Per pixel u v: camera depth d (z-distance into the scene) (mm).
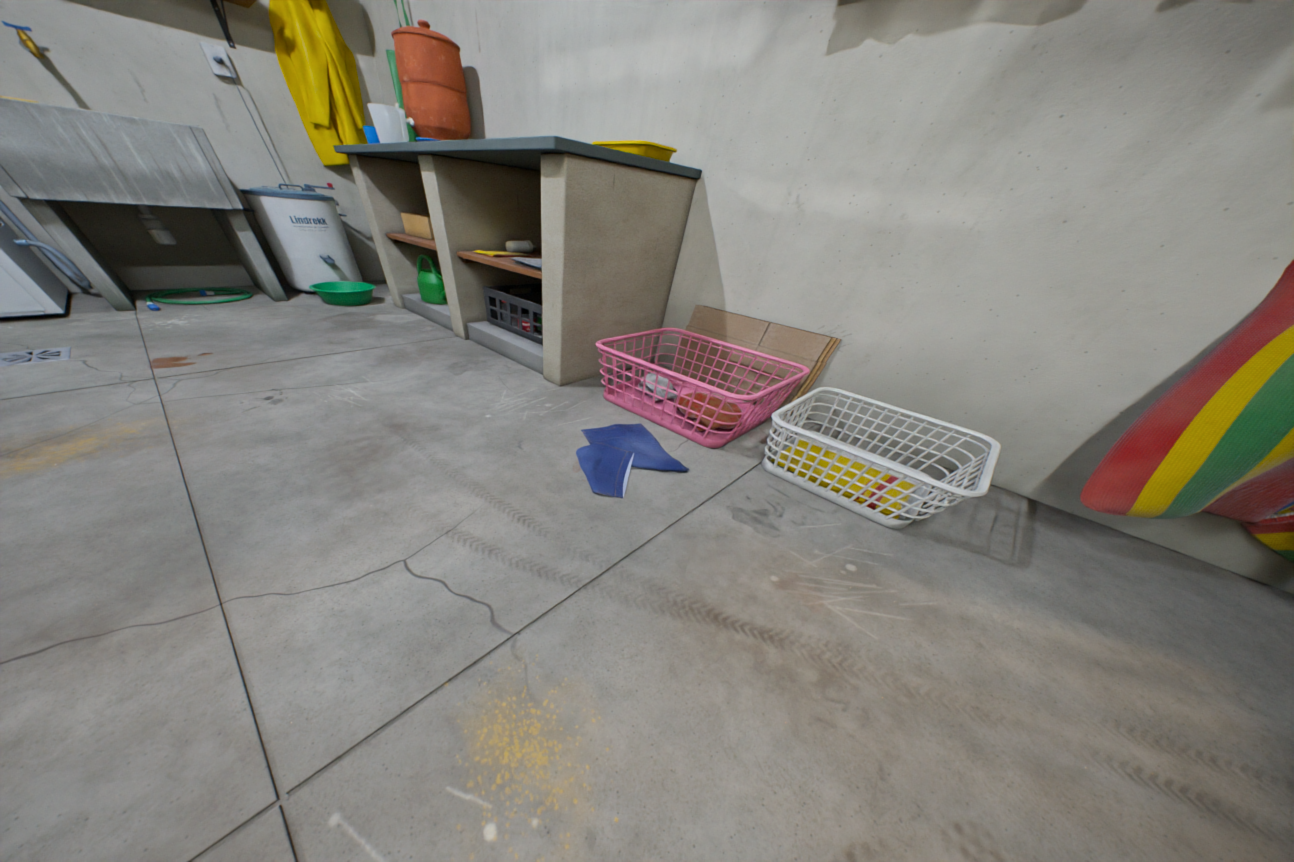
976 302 908
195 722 456
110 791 400
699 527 816
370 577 644
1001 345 914
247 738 447
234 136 1865
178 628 547
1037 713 547
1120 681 600
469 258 1425
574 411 1224
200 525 715
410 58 1433
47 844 366
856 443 1202
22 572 599
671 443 1105
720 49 1005
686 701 522
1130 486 745
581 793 431
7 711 450
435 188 1304
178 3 1563
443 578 655
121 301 1646
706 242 1279
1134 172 687
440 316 1826
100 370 1188
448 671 528
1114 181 706
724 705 521
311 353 1446
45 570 605
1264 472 658
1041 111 722
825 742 494
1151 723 549
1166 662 635
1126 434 751
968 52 745
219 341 1470
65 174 1346
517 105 1530
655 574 700
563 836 400
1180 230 684
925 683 571
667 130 1191
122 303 1652
